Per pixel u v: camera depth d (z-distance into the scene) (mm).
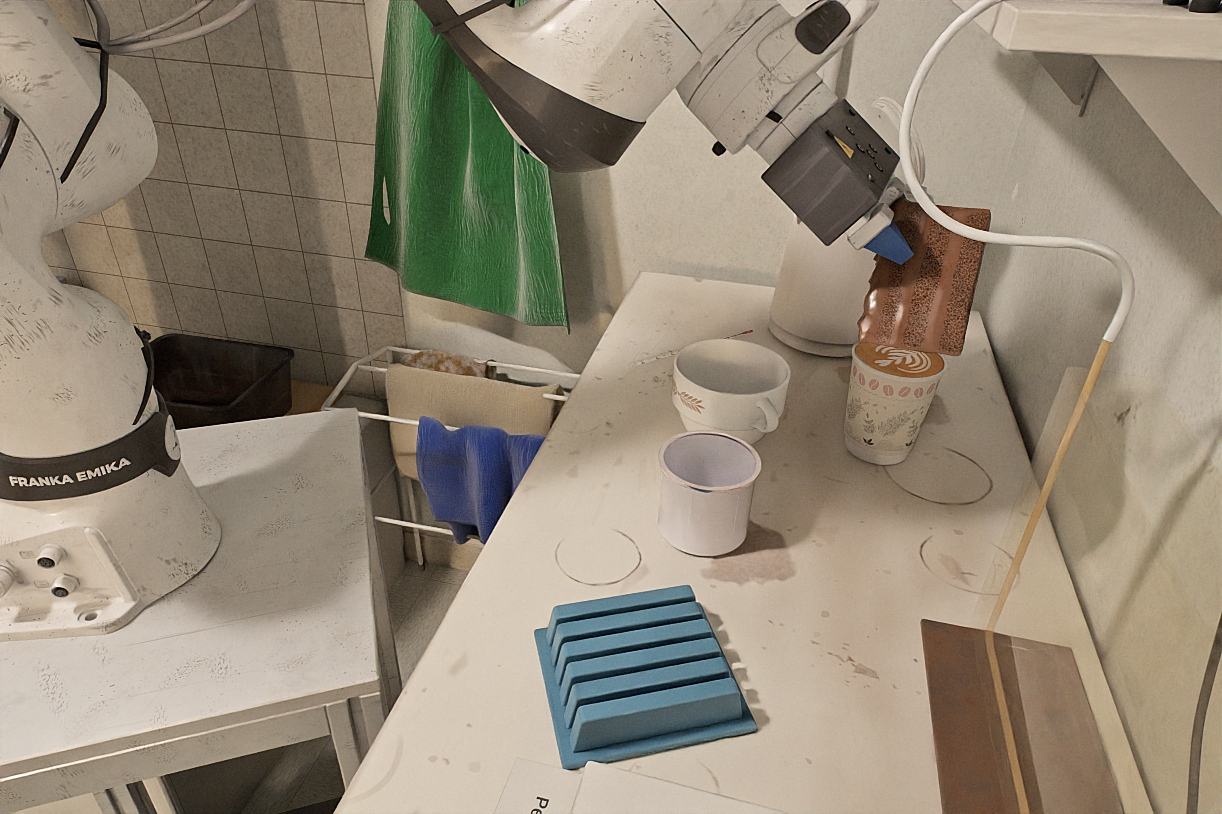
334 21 1292
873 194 496
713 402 781
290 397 1576
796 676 593
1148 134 711
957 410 918
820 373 982
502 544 704
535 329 1506
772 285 1351
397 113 1331
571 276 1431
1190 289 594
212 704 570
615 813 438
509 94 459
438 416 1419
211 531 701
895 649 618
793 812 505
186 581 668
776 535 725
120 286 1685
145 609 642
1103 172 800
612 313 1450
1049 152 985
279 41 1330
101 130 542
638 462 814
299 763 1460
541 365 1545
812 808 507
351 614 644
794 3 1130
